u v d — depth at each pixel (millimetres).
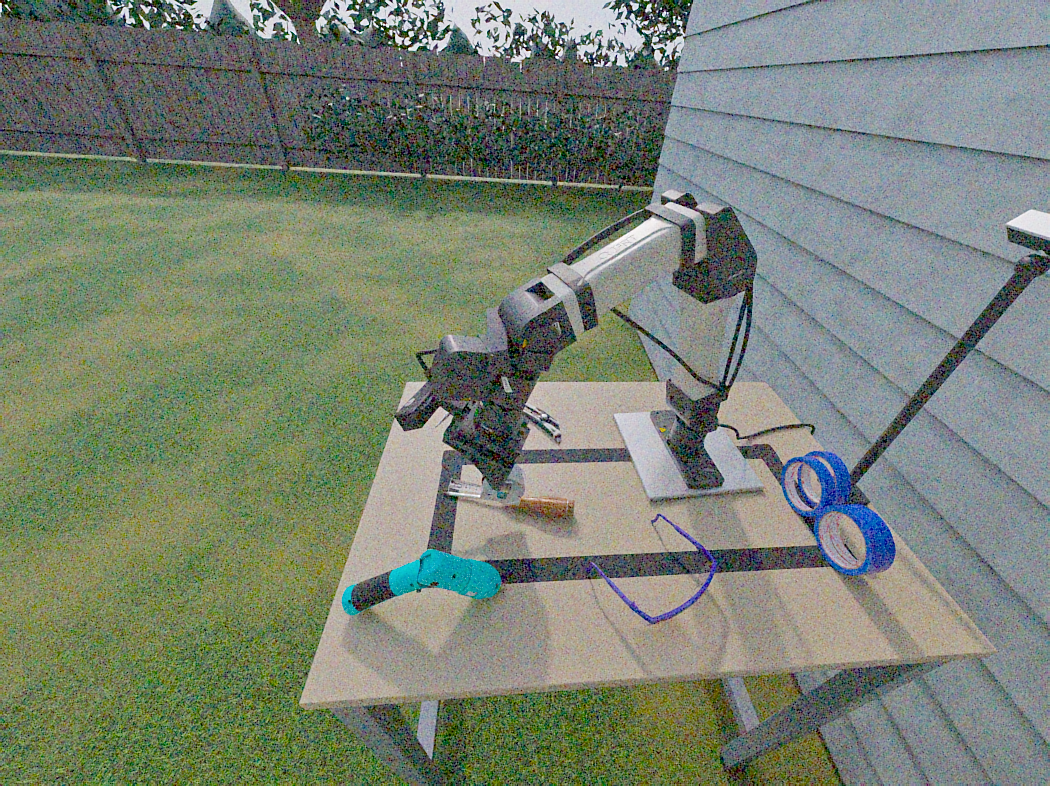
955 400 805
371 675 454
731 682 1056
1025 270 447
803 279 1244
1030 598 681
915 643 516
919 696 870
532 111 6679
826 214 1157
